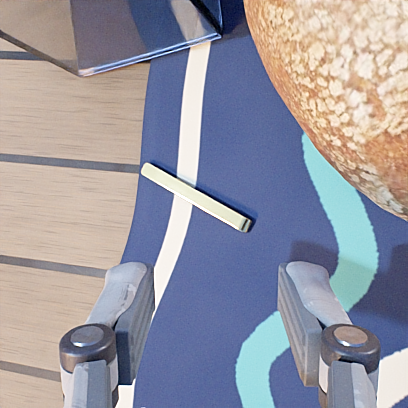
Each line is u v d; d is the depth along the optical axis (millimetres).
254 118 215
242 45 217
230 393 215
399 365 194
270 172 212
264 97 214
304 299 122
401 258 195
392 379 195
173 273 224
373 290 198
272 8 153
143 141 231
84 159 243
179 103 226
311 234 206
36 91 252
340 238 202
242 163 216
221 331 217
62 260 245
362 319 199
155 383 226
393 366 195
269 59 165
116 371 109
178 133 226
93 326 110
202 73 223
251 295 213
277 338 209
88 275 240
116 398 110
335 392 91
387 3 123
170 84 227
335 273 202
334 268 203
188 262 222
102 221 239
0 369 254
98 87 241
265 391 210
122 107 237
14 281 253
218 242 218
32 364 248
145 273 138
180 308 223
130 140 235
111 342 106
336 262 202
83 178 243
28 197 252
